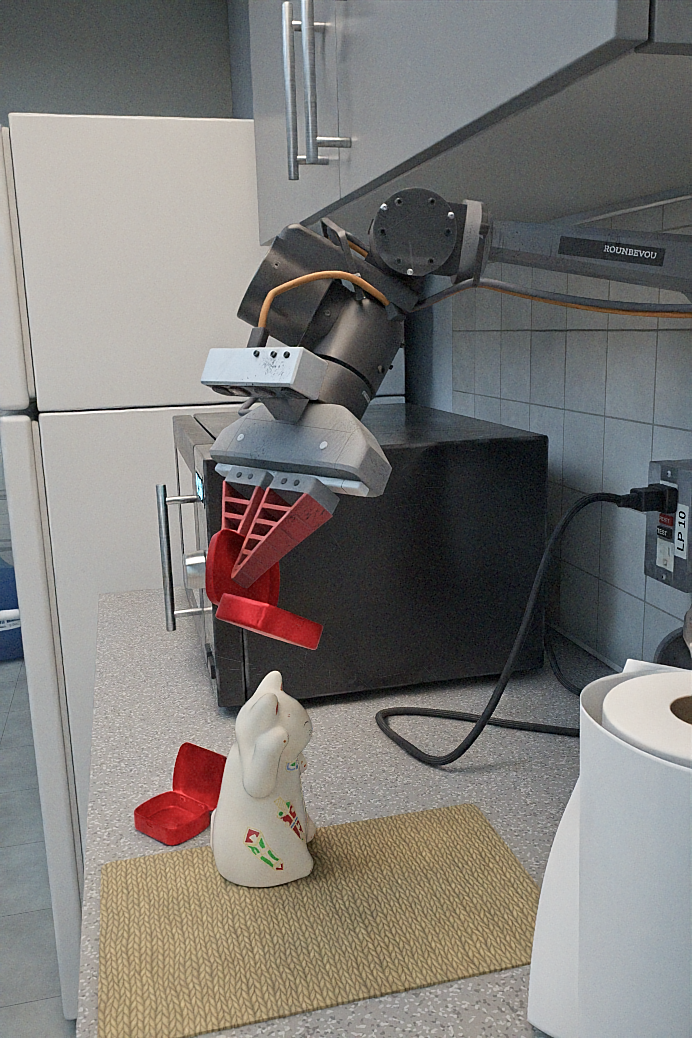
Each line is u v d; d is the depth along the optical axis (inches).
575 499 45.00
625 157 27.98
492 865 27.31
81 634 61.37
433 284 63.23
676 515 32.92
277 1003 21.97
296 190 43.52
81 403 58.32
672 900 15.07
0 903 83.89
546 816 30.09
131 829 30.00
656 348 37.27
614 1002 16.38
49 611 60.73
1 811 100.10
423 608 39.39
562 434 45.79
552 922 20.59
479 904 25.50
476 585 39.81
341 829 29.49
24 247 55.62
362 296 23.61
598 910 16.59
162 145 56.40
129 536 60.83
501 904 25.47
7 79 139.08
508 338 51.13
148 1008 21.92
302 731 26.51
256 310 23.57
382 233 22.88
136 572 61.45
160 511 40.99
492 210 40.36
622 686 17.39
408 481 38.02
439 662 40.13
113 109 143.64
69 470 58.98
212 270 58.68
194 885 26.73
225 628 37.35
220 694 37.89
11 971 74.88
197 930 24.72
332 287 23.95
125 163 56.08
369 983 22.55
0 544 152.86
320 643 38.51
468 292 56.29
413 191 22.76
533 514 39.80
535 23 19.01
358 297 23.59
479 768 33.45
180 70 144.93
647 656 39.76
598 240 23.52
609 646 42.90
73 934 65.68
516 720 37.39
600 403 41.94
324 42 36.13
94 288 57.10
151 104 144.88
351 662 39.05
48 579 60.53
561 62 18.09
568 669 42.69
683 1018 15.36
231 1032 21.22
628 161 28.71
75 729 62.61
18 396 57.27
